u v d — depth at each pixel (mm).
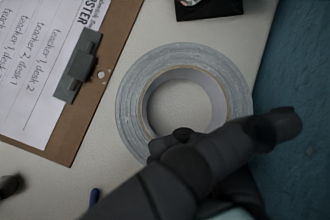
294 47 176
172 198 56
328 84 126
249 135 75
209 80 176
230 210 61
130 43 219
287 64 178
